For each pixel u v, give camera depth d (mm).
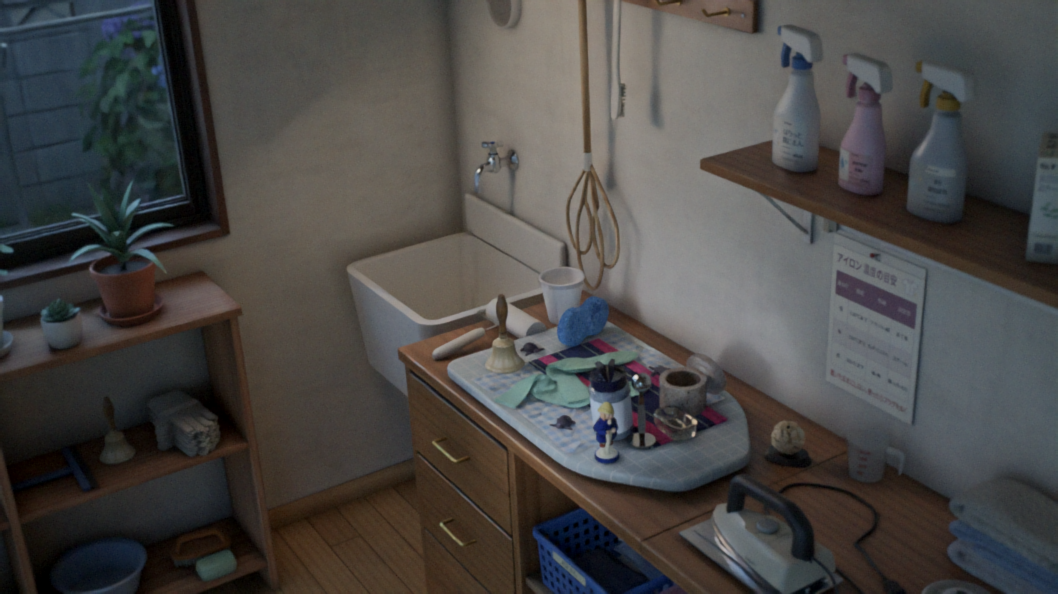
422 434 2851
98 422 3131
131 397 3157
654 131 2647
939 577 1993
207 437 3027
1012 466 2051
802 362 2432
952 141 1831
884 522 2133
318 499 3553
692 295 2682
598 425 2259
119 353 3102
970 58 1915
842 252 2255
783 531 1998
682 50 2499
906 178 2060
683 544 2104
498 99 3173
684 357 2709
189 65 3004
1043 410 1968
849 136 1986
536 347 2695
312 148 3201
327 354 3423
